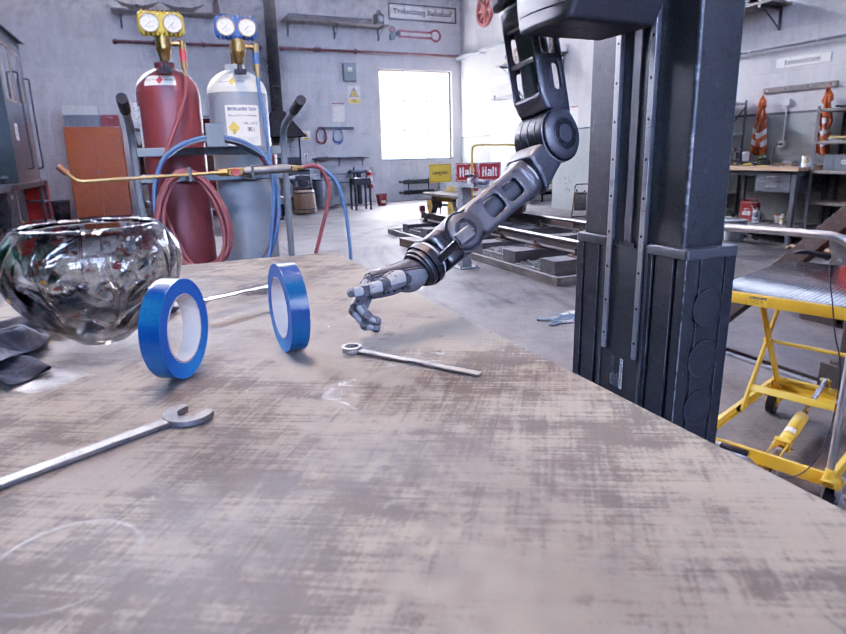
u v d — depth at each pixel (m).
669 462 0.488
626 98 0.943
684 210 0.864
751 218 7.386
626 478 0.466
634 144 0.936
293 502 0.444
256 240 2.380
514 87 0.992
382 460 0.503
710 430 0.972
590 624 0.321
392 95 14.233
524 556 0.378
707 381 0.942
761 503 0.427
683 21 0.822
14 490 0.466
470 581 0.357
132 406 0.624
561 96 0.964
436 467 0.490
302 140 13.479
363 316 0.768
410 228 8.150
